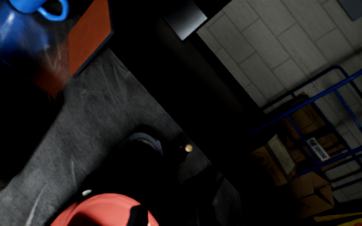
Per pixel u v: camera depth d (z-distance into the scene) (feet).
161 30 9.183
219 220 2.980
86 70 2.751
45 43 2.600
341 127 9.506
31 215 1.966
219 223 2.963
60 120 2.383
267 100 9.949
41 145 2.204
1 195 1.907
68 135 2.371
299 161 10.148
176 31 9.446
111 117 2.702
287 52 9.029
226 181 3.288
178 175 2.900
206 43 9.758
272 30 8.883
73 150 2.343
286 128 9.781
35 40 2.550
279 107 9.689
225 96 9.813
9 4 2.540
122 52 7.734
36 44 2.540
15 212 1.916
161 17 9.477
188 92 8.711
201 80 9.364
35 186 2.058
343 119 9.371
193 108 8.544
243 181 6.536
